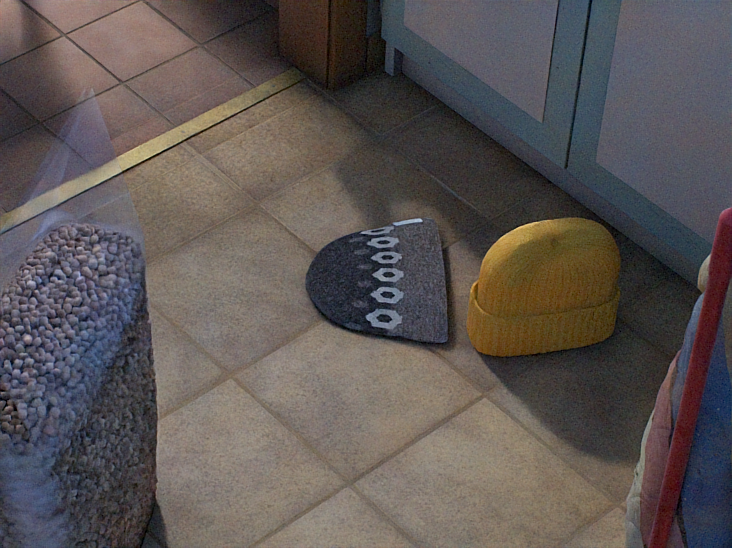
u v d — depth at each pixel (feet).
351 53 10.844
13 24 11.256
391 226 10.099
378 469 9.043
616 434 9.249
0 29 11.219
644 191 9.703
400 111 10.849
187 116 10.750
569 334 9.527
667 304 9.869
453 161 10.573
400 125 10.770
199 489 8.922
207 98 10.864
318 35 10.763
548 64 9.826
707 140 9.183
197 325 9.644
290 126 10.724
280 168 10.480
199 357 9.494
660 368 9.559
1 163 10.422
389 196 10.357
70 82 10.914
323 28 10.693
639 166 9.645
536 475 9.054
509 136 10.583
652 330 9.737
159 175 10.403
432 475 9.030
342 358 9.524
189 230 10.116
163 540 8.712
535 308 9.385
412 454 9.114
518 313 9.389
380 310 9.649
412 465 9.067
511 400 9.374
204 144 10.592
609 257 9.279
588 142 9.877
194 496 8.892
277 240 10.089
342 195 10.348
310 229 10.155
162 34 11.247
